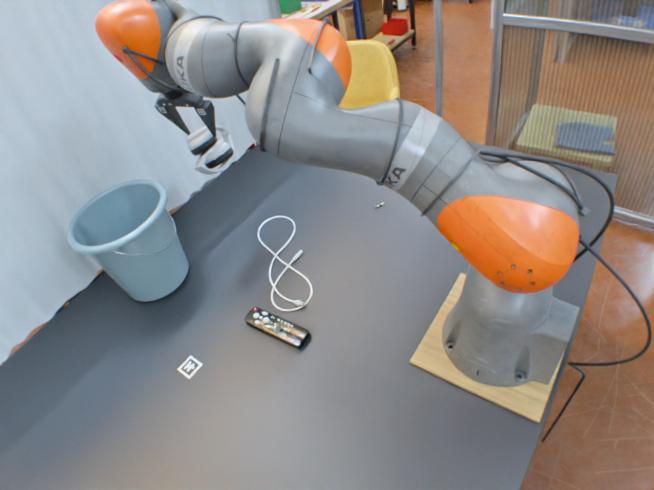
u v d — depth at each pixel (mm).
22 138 1012
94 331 1146
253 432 861
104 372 1037
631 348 1522
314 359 963
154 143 1345
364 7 3837
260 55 642
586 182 1215
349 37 4028
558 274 566
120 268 1057
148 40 748
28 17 925
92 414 953
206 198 1514
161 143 1368
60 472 855
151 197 1184
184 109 1399
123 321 1154
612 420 1352
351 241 1219
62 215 1177
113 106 1206
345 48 620
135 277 1092
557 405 1438
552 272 560
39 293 1174
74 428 932
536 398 790
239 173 1593
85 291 1274
